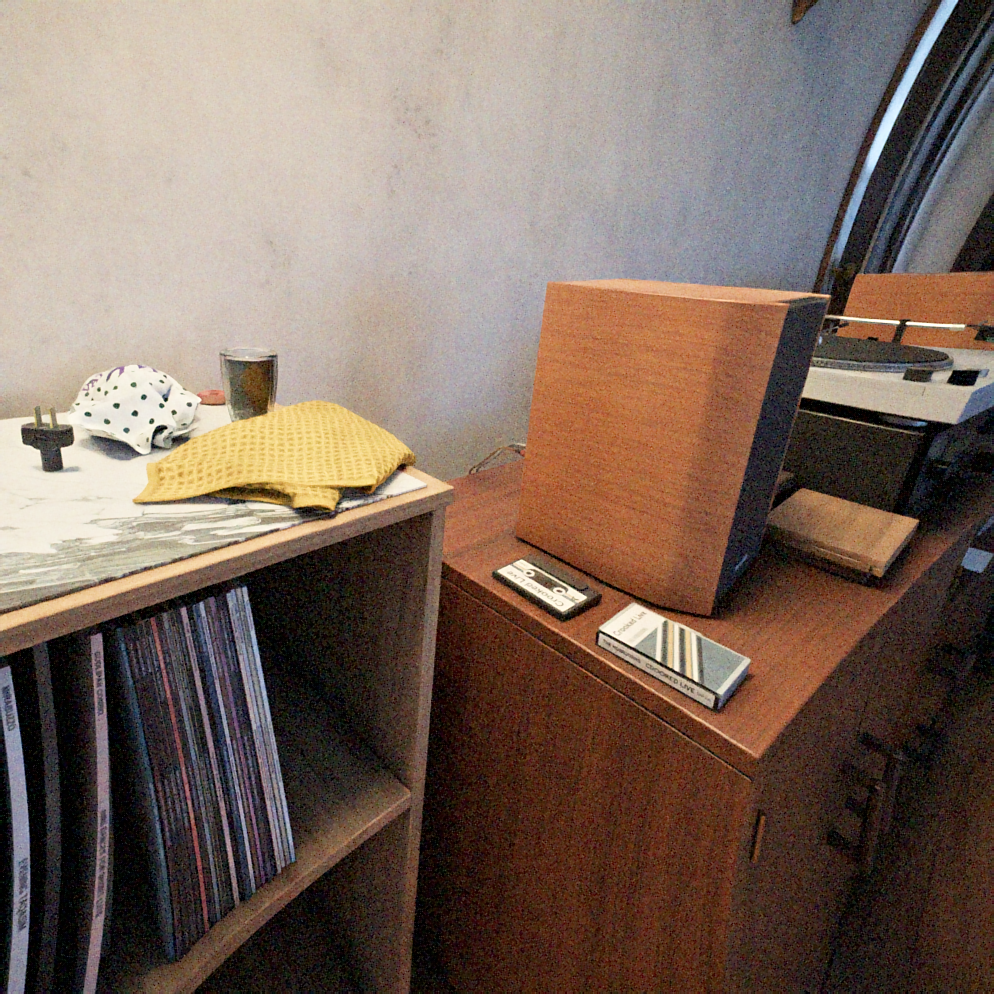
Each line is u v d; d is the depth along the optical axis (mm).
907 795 1278
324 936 876
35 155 667
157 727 449
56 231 694
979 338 1046
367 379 1036
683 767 521
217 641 465
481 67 1016
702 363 566
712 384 566
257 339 883
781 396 618
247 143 801
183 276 793
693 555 618
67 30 663
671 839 544
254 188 822
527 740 656
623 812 577
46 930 496
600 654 570
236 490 515
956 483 947
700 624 627
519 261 1208
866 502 858
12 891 433
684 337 571
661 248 1543
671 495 610
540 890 682
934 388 792
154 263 767
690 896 542
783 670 570
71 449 588
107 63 687
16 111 652
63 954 542
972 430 937
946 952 1061
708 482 593
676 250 1594
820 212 2136
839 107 1960
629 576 659
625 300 605
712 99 1497
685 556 621
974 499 1018
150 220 751
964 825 1251
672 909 559
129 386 627
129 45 696
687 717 510
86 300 730
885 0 1890
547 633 608
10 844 432
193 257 795
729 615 646
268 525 464
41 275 696
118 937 547
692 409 580
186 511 479
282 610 839
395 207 978
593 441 660
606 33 1190
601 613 632
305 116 842
